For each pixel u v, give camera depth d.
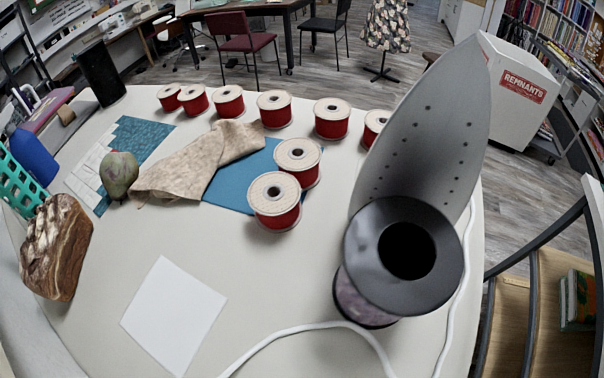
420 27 3.438
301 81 2.195
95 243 0.304
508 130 1.407
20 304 0.178
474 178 0.157
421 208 0.180
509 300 0.794
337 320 0.235
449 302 0.237
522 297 0.785
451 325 0.216
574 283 0.436
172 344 0.225
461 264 0.150
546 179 1.390
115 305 0.249
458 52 0.101
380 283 0.150
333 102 0.385
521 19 2.592
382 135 0.176
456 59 0.105
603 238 0.267
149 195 0.346
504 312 0.768
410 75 2.251
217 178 0.363
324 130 0.384
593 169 1.420
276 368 0.213
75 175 0.402
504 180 1.412
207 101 0.470
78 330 0.219
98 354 0.204
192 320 0.243
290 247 0.294
